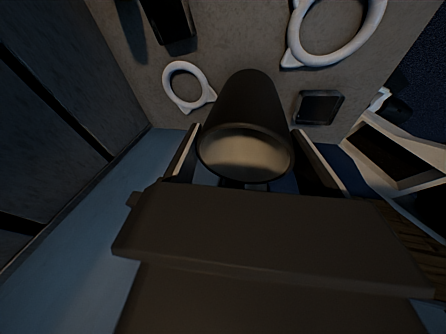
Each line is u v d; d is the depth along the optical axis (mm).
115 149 221
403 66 740
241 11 141
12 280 139
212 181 1055
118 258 271
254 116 79
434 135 951
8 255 119
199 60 184
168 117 273
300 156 90
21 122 124
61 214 155
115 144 221
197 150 100
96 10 170
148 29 172
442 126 899
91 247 220
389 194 294
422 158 248
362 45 138
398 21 121
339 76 161
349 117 192
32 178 133
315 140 232
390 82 665
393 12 118
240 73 153
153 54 193
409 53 699
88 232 214
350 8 123
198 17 153
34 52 129
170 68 189
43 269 164
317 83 172
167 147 423
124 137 237
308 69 163
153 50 189
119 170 264
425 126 924
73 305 196
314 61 147
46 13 134
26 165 129
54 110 155
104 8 166
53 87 144
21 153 125
